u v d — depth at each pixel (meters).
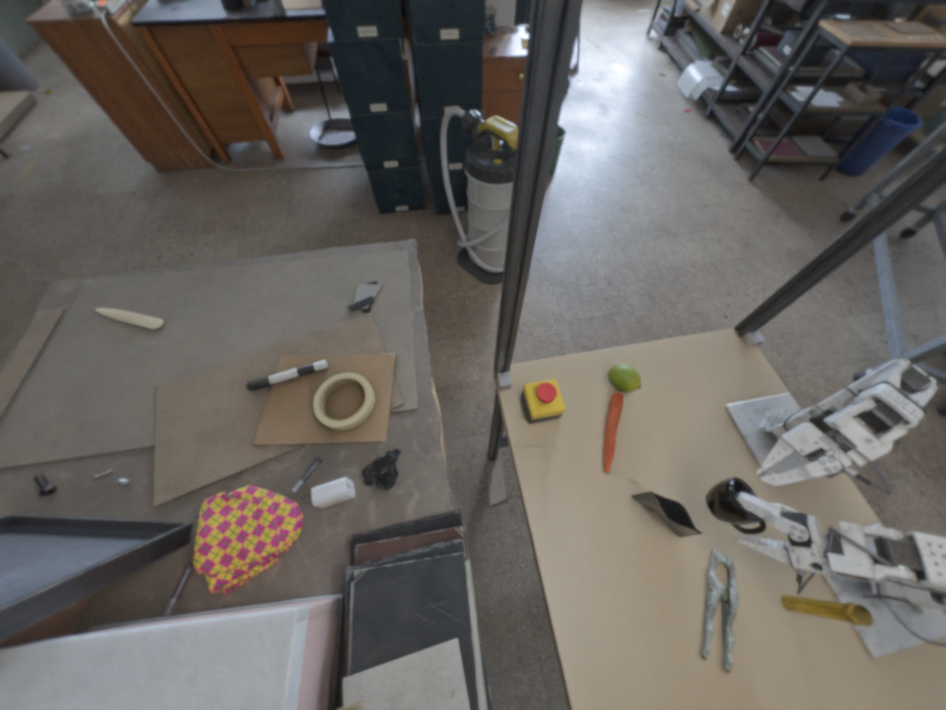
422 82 1.545
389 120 1.718
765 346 1.706
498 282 1.874
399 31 1.441
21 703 0.300
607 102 2.986
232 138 2.290
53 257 1.907
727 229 2.156
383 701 0.361
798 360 1.668
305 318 0.697
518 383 0.744
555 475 0.646
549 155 0.331
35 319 0.681
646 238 2.096
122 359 0.640
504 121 1.349
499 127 1.325
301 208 2.168
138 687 0.307
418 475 0.548
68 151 2.430
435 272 1.913
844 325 1.785
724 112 2.692
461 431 1.449
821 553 0.444
